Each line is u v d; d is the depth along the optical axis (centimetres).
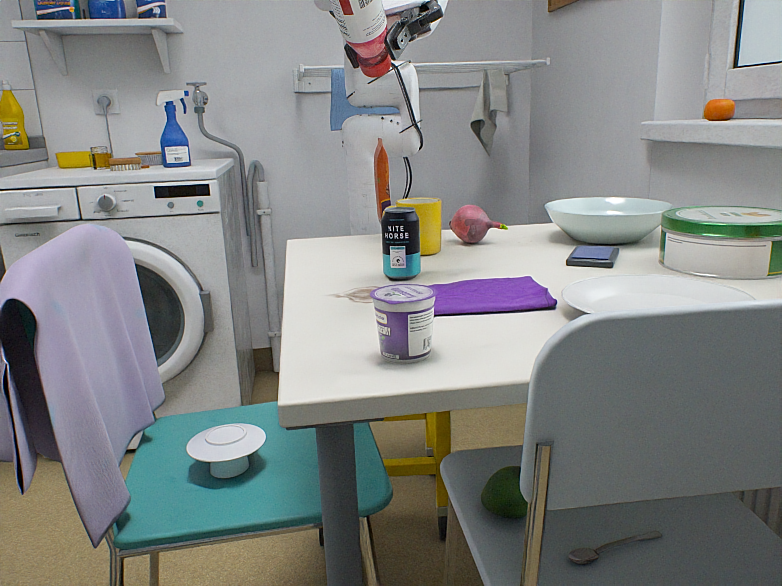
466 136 248.1
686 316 53.3
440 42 237.7
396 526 159.0
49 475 188.4
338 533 64.5
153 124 230.2
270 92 233.3
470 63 193.7
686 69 162.0
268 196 239.4
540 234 128.3
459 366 63.3
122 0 209.1
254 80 231.5
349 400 57.5
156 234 182.5
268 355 258.3
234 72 229.8
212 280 188.2
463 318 78.0
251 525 87.9
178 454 106.5
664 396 56.2
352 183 142.7
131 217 181.3
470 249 116.8
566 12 210.6
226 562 148.4
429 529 157.3
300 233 248.1
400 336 63.4
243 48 228.2
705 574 75.0
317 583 140.6
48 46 209.0
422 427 208.5
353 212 144.6
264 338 256.7
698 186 147.9
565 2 206.6
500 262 105.9
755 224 88.1
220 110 232.4
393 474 148.3
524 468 57.9
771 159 124.6
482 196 255.1
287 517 88.8
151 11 207.9
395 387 59.0
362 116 140.0
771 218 92.3
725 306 53.7
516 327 74.0
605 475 59.0
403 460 149.5
